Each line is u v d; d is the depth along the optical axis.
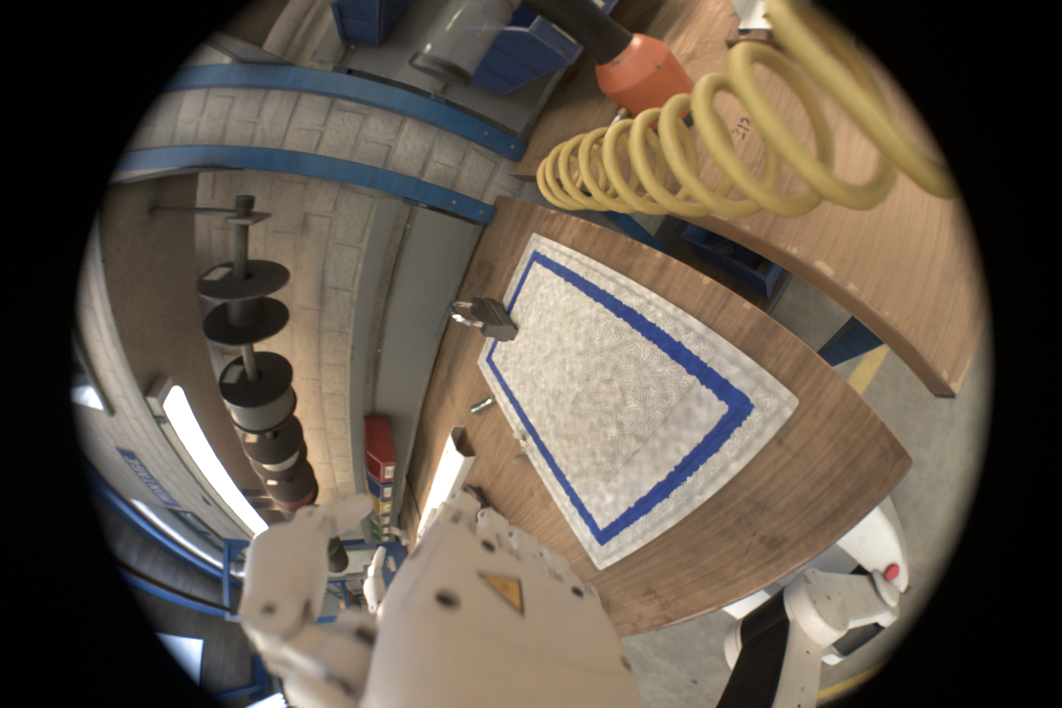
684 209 0.102
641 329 0.214
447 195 0.411
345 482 0.883
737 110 0.120
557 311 0.303
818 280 0.109
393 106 0.256
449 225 0.451
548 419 0.301
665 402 0.191
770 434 0.123
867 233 0.064
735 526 0.132
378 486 0.679
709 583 0.132
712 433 0.157
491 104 0.319
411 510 0.926
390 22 0.124
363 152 0.328
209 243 0.232
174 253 0.142
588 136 0.123
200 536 0.666
